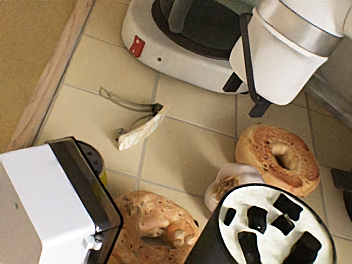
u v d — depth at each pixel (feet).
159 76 2.015
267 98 1.480
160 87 1.962
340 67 2.233
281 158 1.809
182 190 1.633
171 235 1.412
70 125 1.669
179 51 1.926
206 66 1.936
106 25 2.137
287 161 1.783
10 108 3.663
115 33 2.118
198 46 1.970
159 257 1.301
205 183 1.684
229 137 1.890
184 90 1.999
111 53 2.014
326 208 1.792
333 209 1.799
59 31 3.210
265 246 0.907
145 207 1.418
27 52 3.334
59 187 0.977
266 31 1.427
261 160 1.710
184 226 1.424
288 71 1.426
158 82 1.984
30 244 0.933
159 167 1.667
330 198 1.834
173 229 1.411
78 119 1.700
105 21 2.155
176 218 1.436
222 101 2.029
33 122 1.624
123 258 1.289
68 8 3.099
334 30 1.353
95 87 1.840
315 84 2.275
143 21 1.987
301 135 2.041
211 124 1.906
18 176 0.964
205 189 1.665
